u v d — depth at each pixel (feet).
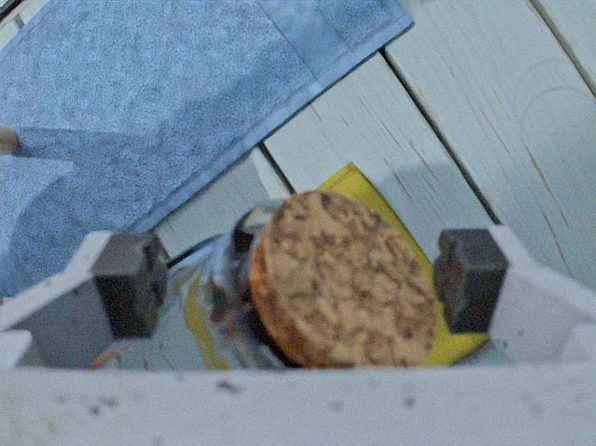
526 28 0.916
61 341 0.268
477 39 0.931
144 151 1.024
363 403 0.164
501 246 0.300
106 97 1.024
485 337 0.949
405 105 0.961
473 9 0.926
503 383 0.171
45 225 1.071
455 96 0.947
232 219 1.027
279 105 0.979
